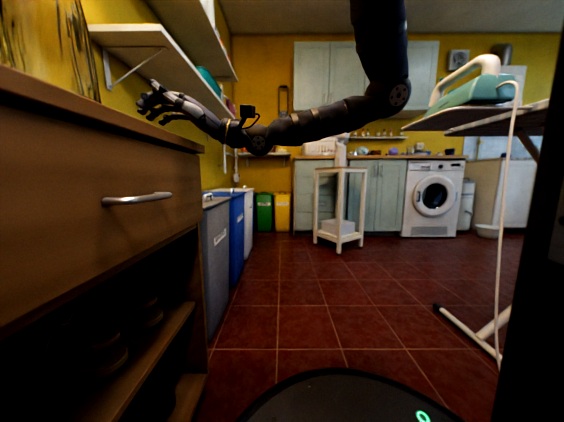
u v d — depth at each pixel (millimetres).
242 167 2576
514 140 2509
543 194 134
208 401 573
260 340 787
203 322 559
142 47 669
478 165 2363
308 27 2246
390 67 367
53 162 177
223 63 1369
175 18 981
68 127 189
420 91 2137
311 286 1175
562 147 123
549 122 132
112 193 238
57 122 180
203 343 569
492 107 520
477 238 2077
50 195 174
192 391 532
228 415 539
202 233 678
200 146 480
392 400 351
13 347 337
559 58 127
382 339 789
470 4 1953
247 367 675
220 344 768
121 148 251
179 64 777
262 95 2446
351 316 920
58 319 455
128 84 790
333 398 355
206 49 1219
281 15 2078
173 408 487
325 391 366
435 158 1958
